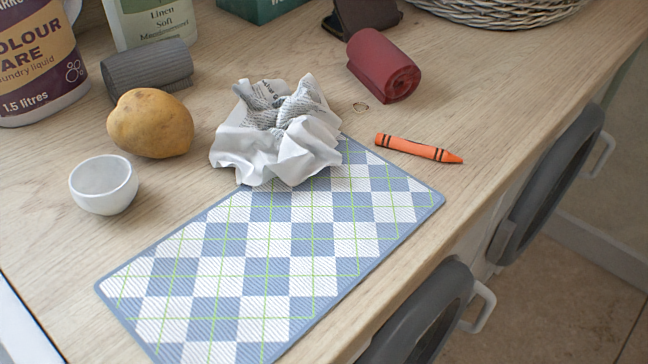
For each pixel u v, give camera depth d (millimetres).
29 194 497
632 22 802
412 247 464
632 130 1285
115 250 451
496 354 1346
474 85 657
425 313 695
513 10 738
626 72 1203
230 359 379
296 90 585
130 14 619
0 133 562
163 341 388
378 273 442
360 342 418
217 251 451
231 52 699
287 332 396
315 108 556
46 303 411
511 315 1432
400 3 823
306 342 394
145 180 516
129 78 572
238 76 656
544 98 641
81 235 462
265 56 693
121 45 656
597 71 692
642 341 1384
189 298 416
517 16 749
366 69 615
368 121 596
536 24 765
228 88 636
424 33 753
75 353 381
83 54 685
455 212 496
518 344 1368
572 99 642
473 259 1046
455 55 710
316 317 407
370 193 508
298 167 499
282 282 429
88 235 463
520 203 1006
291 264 443
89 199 445
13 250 448
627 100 1254
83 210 484
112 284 423
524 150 567
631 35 770
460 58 705
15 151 541
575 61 709
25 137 558
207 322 401
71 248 451
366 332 416
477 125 597
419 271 448
